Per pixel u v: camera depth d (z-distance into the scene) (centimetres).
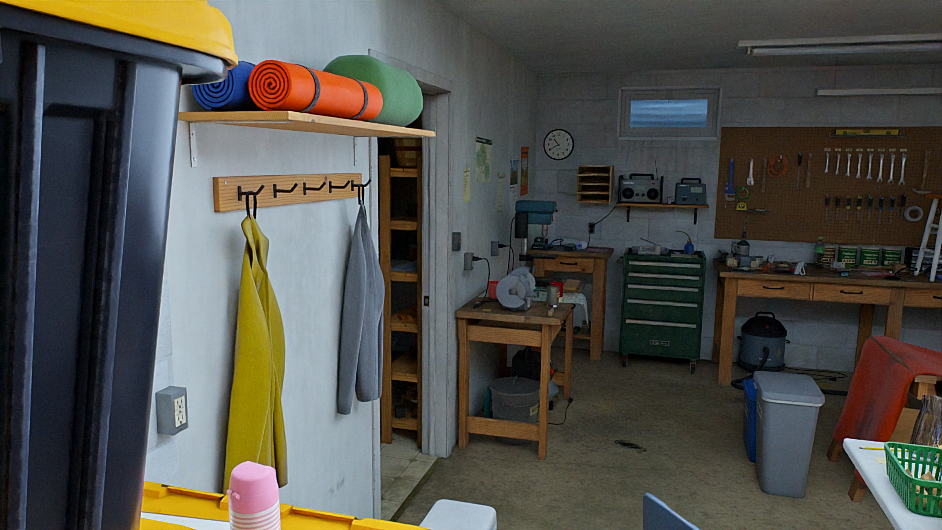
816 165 532.2
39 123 28.9
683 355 539.0
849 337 545.1
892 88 465.0
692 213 565.7
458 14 355.1
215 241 173.0
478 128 410.3
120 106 33.3
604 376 530.4
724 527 311.9
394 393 485.4
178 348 161.7
